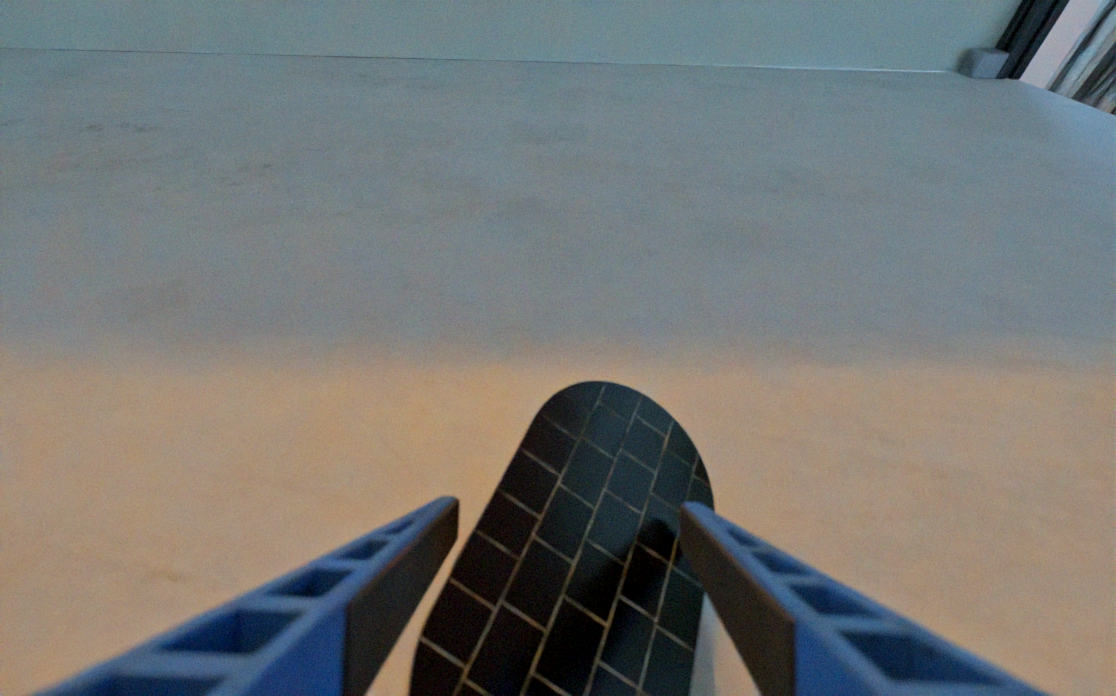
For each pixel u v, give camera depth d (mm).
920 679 52
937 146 390
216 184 302
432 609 86
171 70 486
